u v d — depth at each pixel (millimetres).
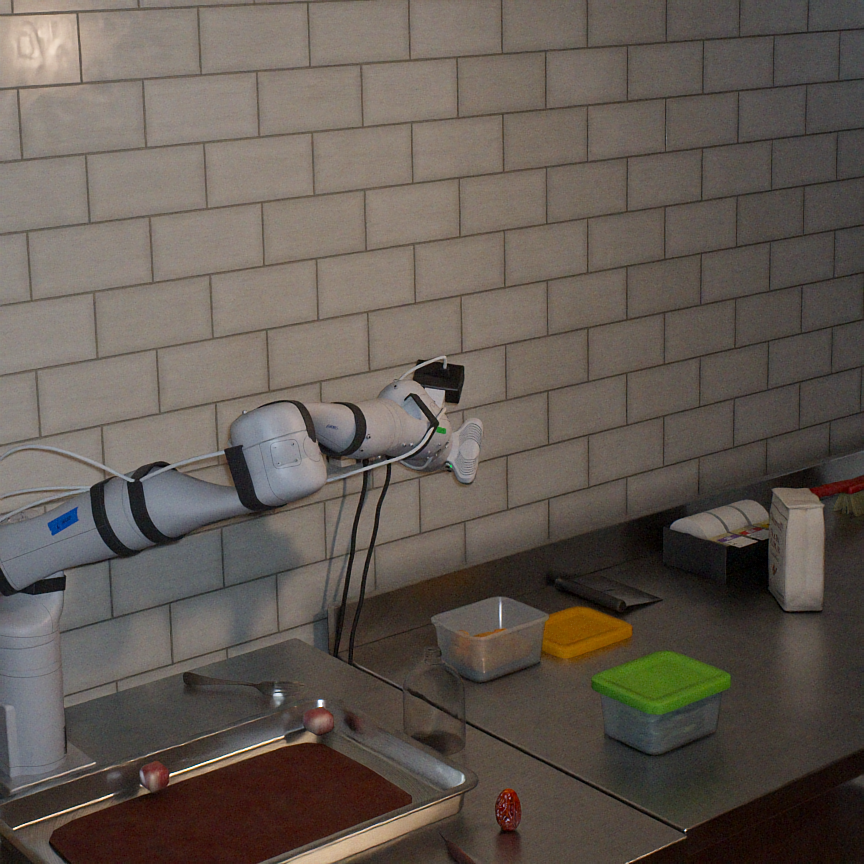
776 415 3152
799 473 3134
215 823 1888
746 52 2968
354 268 2525
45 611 2004
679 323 2961
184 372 2373
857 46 3145
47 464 2266
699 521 2810
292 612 2544
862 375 3289
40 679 1997
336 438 1861
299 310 2476
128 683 2389
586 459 2870
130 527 1842
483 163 2646
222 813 1911
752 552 2835
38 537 1916
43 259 2221
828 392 3234
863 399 3302
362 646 2563
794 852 2124
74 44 2206
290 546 2525
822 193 3143
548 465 2819
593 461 2881
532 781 1971
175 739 2132
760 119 3014
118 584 2357
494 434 2738
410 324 2603
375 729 2057
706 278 2987
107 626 2355
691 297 2970
